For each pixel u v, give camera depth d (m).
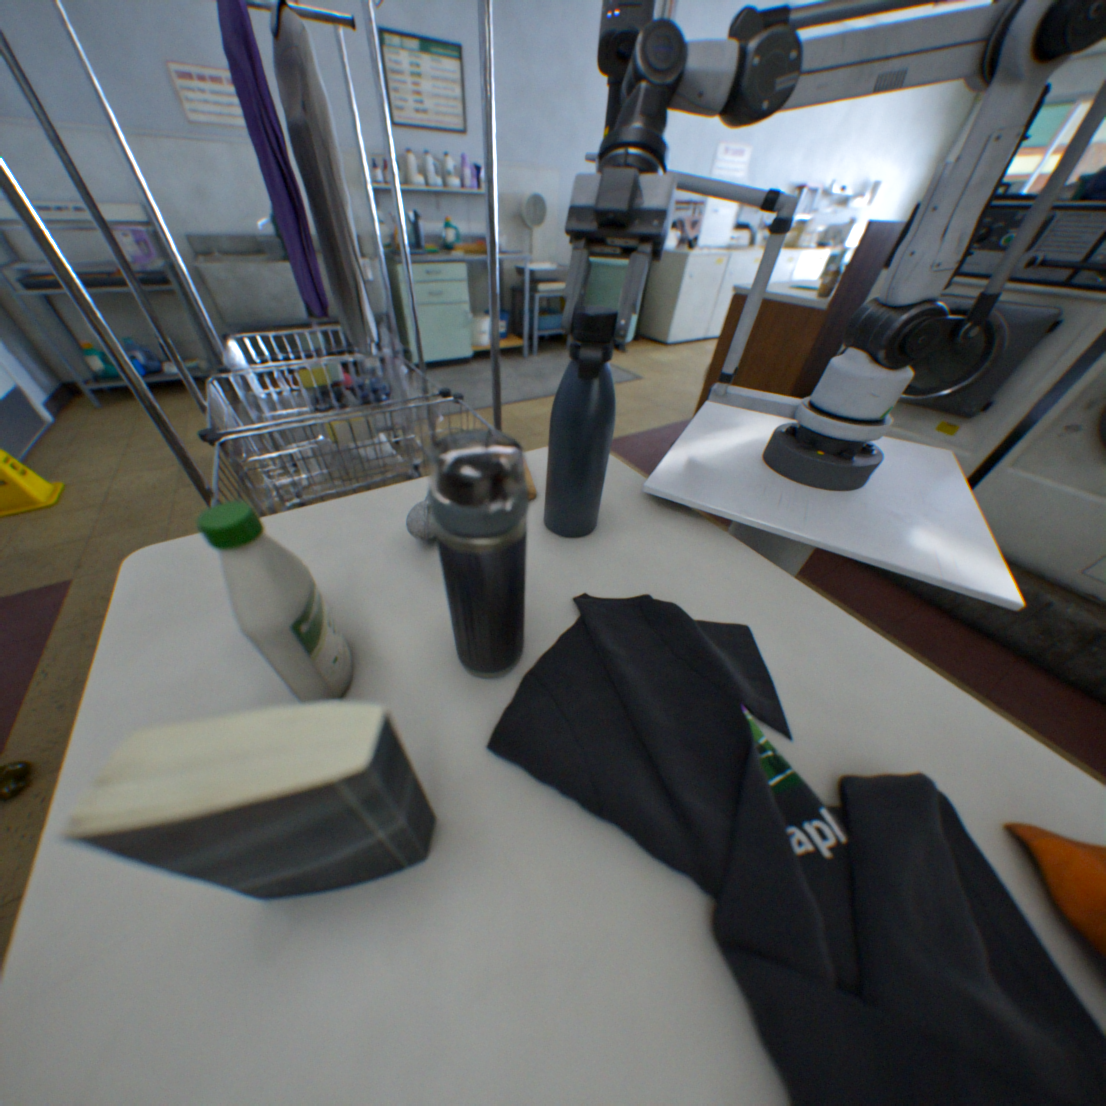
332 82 2.751
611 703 0.365
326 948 0.242
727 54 0.337
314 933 0.246
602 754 0.325
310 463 1.480
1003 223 1.238
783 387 1.979
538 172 3.686
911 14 4.287
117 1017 0.219
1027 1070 0.199
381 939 0.245
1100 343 1.258
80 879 0.263
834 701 0.375
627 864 0.277
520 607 0.335
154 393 3.098
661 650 0.405
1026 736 0.354
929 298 0.467
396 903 0.258
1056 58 0.344
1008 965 0.243
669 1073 0.210
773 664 0.404
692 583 0.489
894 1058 0.202
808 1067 0.200
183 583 0.466
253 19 2.446
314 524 0.558
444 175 3.280
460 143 3.285
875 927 0.236
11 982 0.228
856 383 0.530
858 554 0.490
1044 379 1.263
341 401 1.916
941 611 1.588
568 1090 0.205
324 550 0.517
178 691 0.364
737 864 0.259
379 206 3.261
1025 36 0.335
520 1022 0.222
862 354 0.523
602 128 3.734
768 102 0.352
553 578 0.489
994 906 0.264
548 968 0.238
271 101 0.836
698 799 0.297
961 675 1.365
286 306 2.875
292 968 0.235
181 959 0.236
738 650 0.413
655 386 3.552
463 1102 0.201
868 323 0.511
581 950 0.244
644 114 0.343
